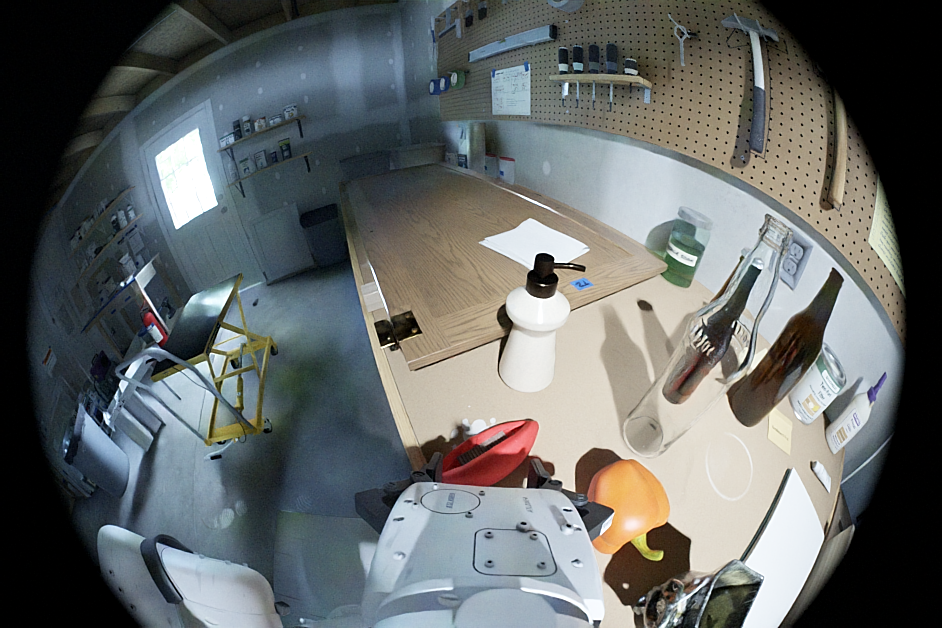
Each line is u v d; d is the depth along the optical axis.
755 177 0.263
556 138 0.779
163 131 0.844
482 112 1.042
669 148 0.431
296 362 1.579
